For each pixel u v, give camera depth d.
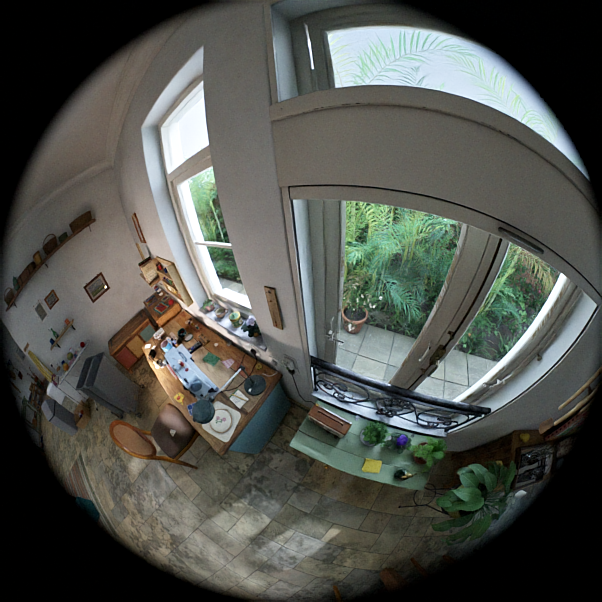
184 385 0.773
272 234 0.484
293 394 1.438
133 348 1.807
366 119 0.195
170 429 0.941
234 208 0.492
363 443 0.837
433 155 0.181
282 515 0.680
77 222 0.786
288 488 0.914
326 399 1.103
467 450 0.667
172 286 1.301
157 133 0.536
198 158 0.569
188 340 1.384
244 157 0.362
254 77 0.187
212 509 0.624
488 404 0.469
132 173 0.752
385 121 0.183
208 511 0.592
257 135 0.307
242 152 0.354
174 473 0.840
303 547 0.375
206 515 0.545
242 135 0.318
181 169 0.660
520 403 0.258
